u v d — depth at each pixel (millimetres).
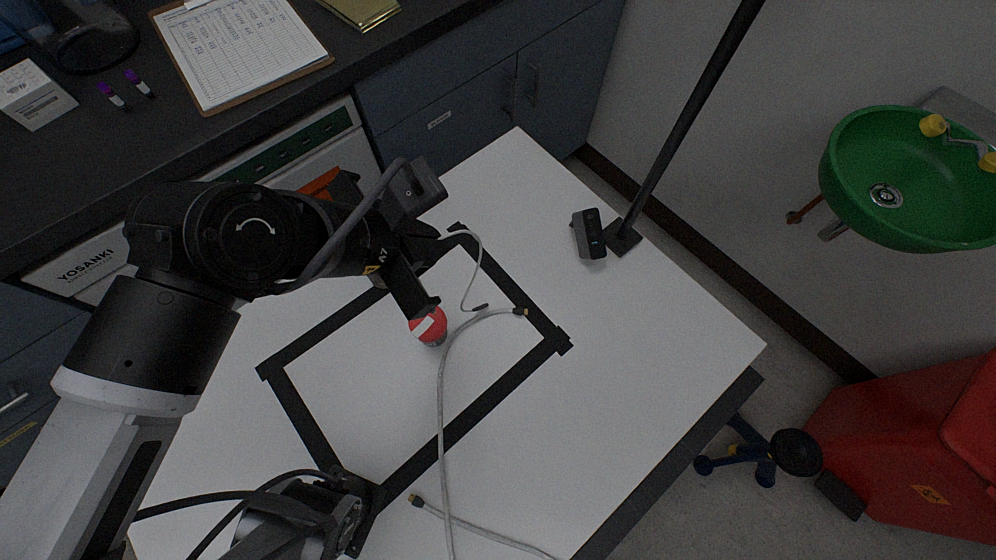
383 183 248
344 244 274
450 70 871
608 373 636
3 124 622
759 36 938
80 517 171
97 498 175
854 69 841
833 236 843
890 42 774
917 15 725
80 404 185
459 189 781
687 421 607
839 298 1196
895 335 1132
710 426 607
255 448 592
